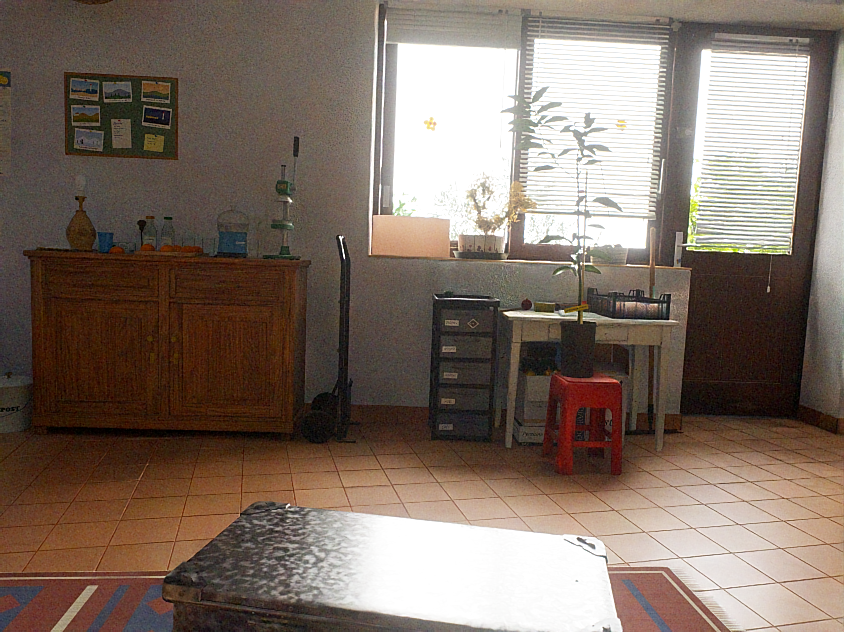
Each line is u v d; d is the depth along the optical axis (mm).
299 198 3545
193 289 3150
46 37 3402
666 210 4007
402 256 3604
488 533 1429
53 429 3280
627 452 3284
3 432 3183
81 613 1668
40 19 3391
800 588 1958
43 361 3145
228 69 3460
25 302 3534
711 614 1785
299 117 3502
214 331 3168
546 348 3500
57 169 3471
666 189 3994
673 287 3691
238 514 2332
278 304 3167
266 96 3483
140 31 3420
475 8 3786
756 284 4094
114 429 3323
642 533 2309
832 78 3965
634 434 3556
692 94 3945
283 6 3440
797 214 4050
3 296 3525
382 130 3938
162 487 2560
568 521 2388
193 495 2494
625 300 3256
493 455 3144
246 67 3463
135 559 1970
